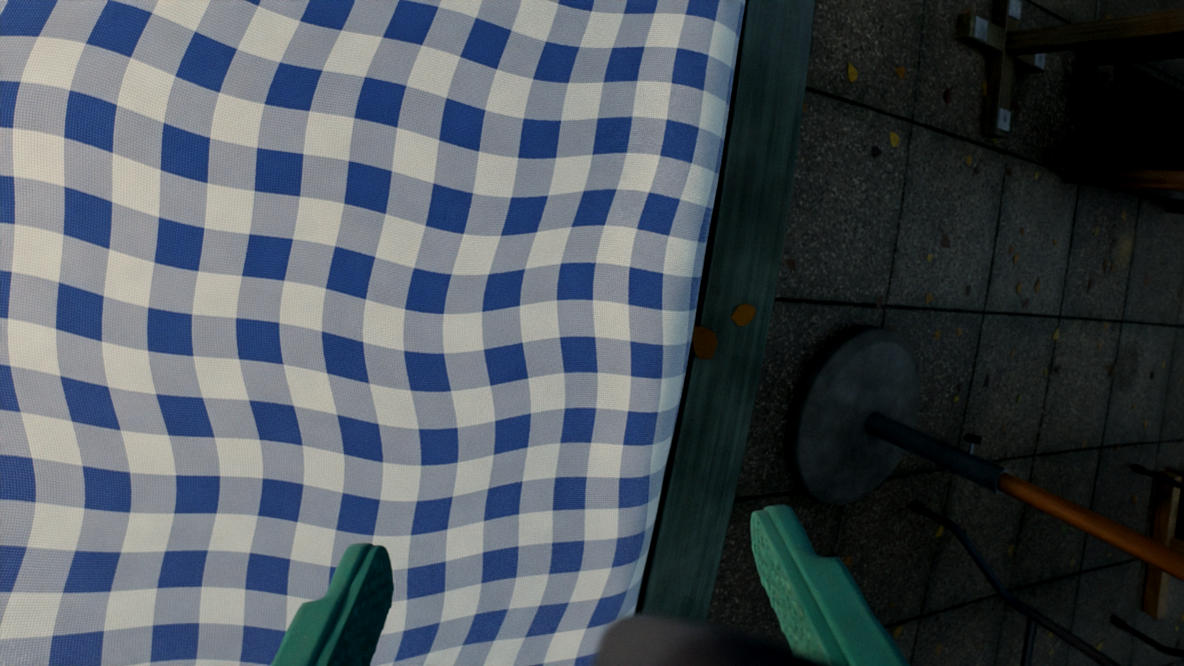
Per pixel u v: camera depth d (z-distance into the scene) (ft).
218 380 1.128
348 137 1.201
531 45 1.330
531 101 1.336
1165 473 7.757
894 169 5.258
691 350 2.766
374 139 1.220
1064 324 6.592
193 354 1.110
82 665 1.048
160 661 1.098
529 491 1.378
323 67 1.177
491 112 1.305
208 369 1.121
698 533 2.814
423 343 1.274
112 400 1.058
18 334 0.996
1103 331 6.974
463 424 1.313
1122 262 7.071
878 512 5.482
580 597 1.441
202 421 1.119
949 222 5.610
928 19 5.370
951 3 5.497
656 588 2.744
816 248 4.936
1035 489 3.723
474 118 1.292
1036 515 6.625
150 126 1.068
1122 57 5.973
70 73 1.013
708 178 1.493
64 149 1.015
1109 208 6.872
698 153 1.471
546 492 1.394
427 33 1.248
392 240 1.242
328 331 1.202
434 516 1.298
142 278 1.073
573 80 1.369
